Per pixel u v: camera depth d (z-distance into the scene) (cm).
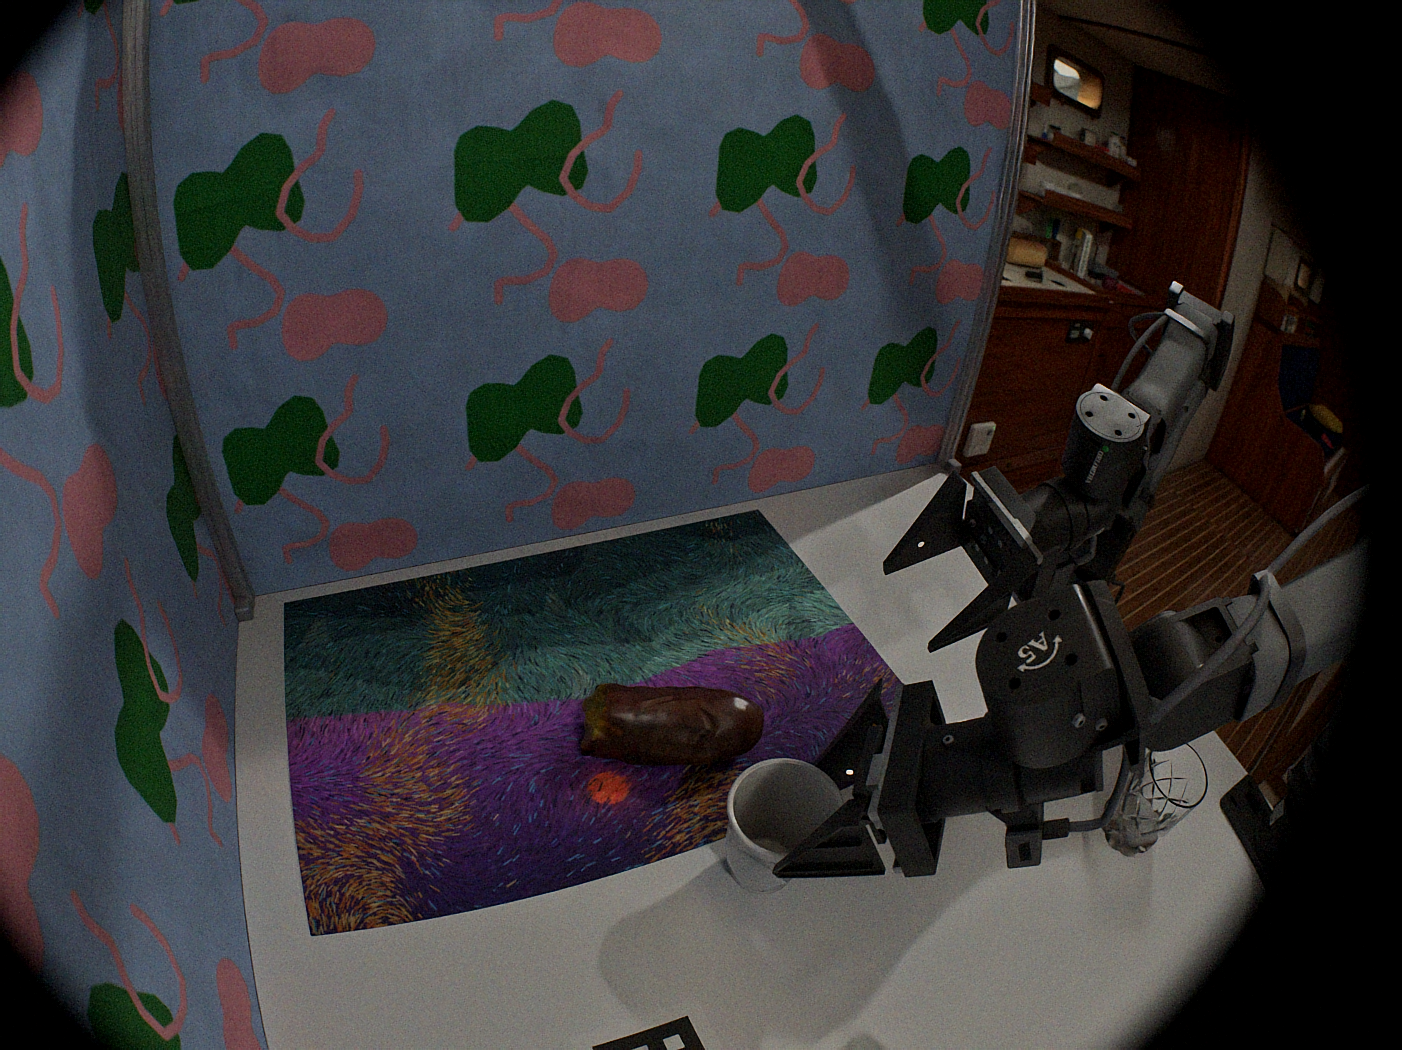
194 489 55.7
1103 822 29.4
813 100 57.0
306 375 56.3
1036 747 25.5
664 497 79.9
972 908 41.3
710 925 42.2
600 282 61.8
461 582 70.8
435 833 47.2
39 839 17.5
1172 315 48.9
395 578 70.9
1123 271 256.6
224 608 59.3
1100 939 36.1
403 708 57.0
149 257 42.8
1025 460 217.0
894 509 85.0
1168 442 55.2
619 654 63.8
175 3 31.9
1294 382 251.8
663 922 42.4
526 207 55.1
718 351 70.9
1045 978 34.6
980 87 60.7
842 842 34.0
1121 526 58.7
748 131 57.2
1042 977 34.8
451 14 42.4
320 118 43.8
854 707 58.9
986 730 31.1
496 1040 33.9
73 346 30.4
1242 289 215.8
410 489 67.2
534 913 42.6
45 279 25.9
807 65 54.4
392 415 61.9
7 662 19.4
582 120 51.9
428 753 53.4
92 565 31.1
